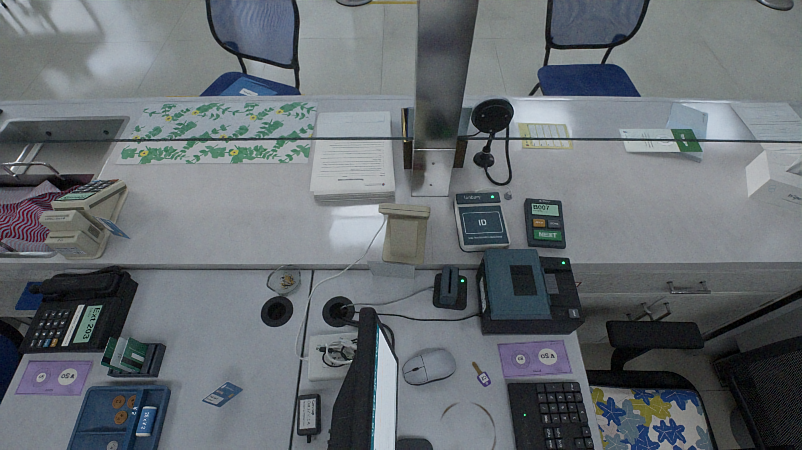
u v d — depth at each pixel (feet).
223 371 2.628
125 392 2.532
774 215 3.259
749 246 3.091
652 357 5.135
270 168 3.529
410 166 3.492
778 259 3.026
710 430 3.277
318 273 3.032
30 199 3.537
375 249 3.074
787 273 3.247
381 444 1.682
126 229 3.170
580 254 3.052
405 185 3.423
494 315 2.407
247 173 3.497
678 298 3.702
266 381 2.595
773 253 3.056
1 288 4.313
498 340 2.750
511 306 2.423
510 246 3.091
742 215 3.258
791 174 3.179
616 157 3.613
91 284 2.690
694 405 3.247
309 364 2.565
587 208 3.293
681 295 3.634
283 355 2.689
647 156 3.622
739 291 3.575
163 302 2.895
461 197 3.210
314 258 3.029
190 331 2.777
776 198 3.261
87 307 2.691
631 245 3.096
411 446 2.349
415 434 2.426
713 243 3.107
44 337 2.606
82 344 2.537
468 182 3.443
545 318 2.460
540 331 2.679
